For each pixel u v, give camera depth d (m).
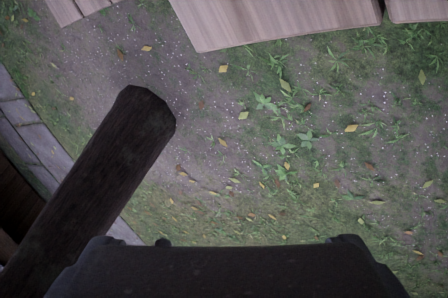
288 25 0.209
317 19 0.198
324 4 0.189
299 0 0.195
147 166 1.526
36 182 3.308
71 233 1.213
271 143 1.438
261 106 1.328
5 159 3.238
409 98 1.020
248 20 0.219
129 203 2.505
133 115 1.489
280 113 1.314
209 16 0.230
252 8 0.212
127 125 1.462
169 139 1.654
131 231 2.907
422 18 0.166
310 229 1.744
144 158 1.481
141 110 1.510
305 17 0.201
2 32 1.766
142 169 1.482
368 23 0.185
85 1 0.698
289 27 0.210
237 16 0.221
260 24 0.218
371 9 0.178
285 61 1.146
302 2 0.195
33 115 2.271
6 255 2.854
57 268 1.149
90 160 1.372
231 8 0.218
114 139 1.420
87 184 1.311
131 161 1.429
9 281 1.048
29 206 3.440
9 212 3.243
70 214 1.240
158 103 1.546
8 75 2.068
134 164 1.441
